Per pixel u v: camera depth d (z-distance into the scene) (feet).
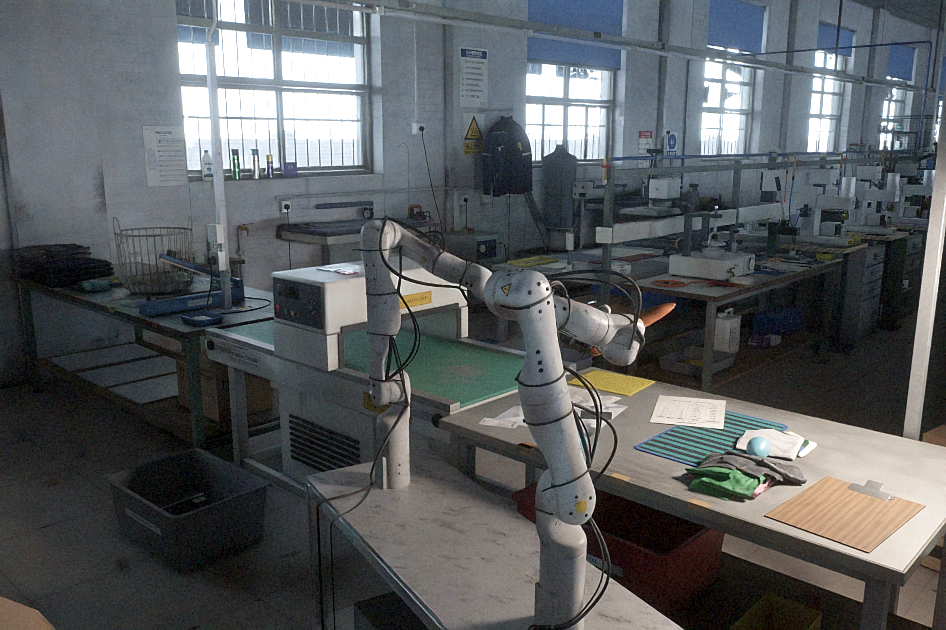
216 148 12.384
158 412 13.372
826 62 47.911
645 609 5.548
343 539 10.619
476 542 6.470
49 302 17.157
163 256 12.512
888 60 54.184
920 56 59.059
